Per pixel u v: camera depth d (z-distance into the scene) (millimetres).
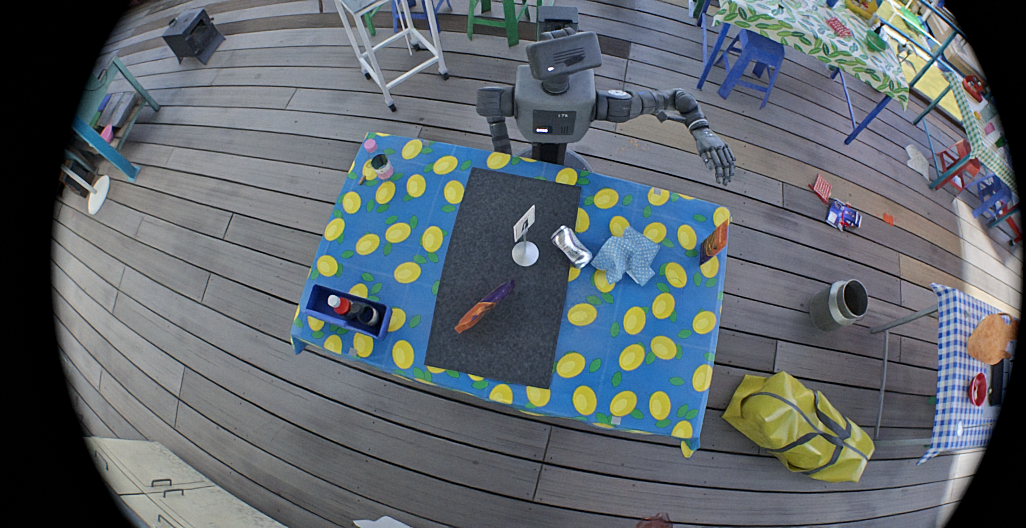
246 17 2695
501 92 1227
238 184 2159
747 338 1930
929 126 2481
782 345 1915
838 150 2300
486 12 2566
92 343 1789
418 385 1848
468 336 1179
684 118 1121
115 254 2006
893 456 1692
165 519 900
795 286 2011
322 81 2387
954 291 1241
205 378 1800
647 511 1682
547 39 999
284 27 2598
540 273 1236
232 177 2174
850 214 2094
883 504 1599
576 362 1166
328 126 2271
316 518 1620
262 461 1688
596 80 2376
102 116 2060
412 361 1158
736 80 2207
